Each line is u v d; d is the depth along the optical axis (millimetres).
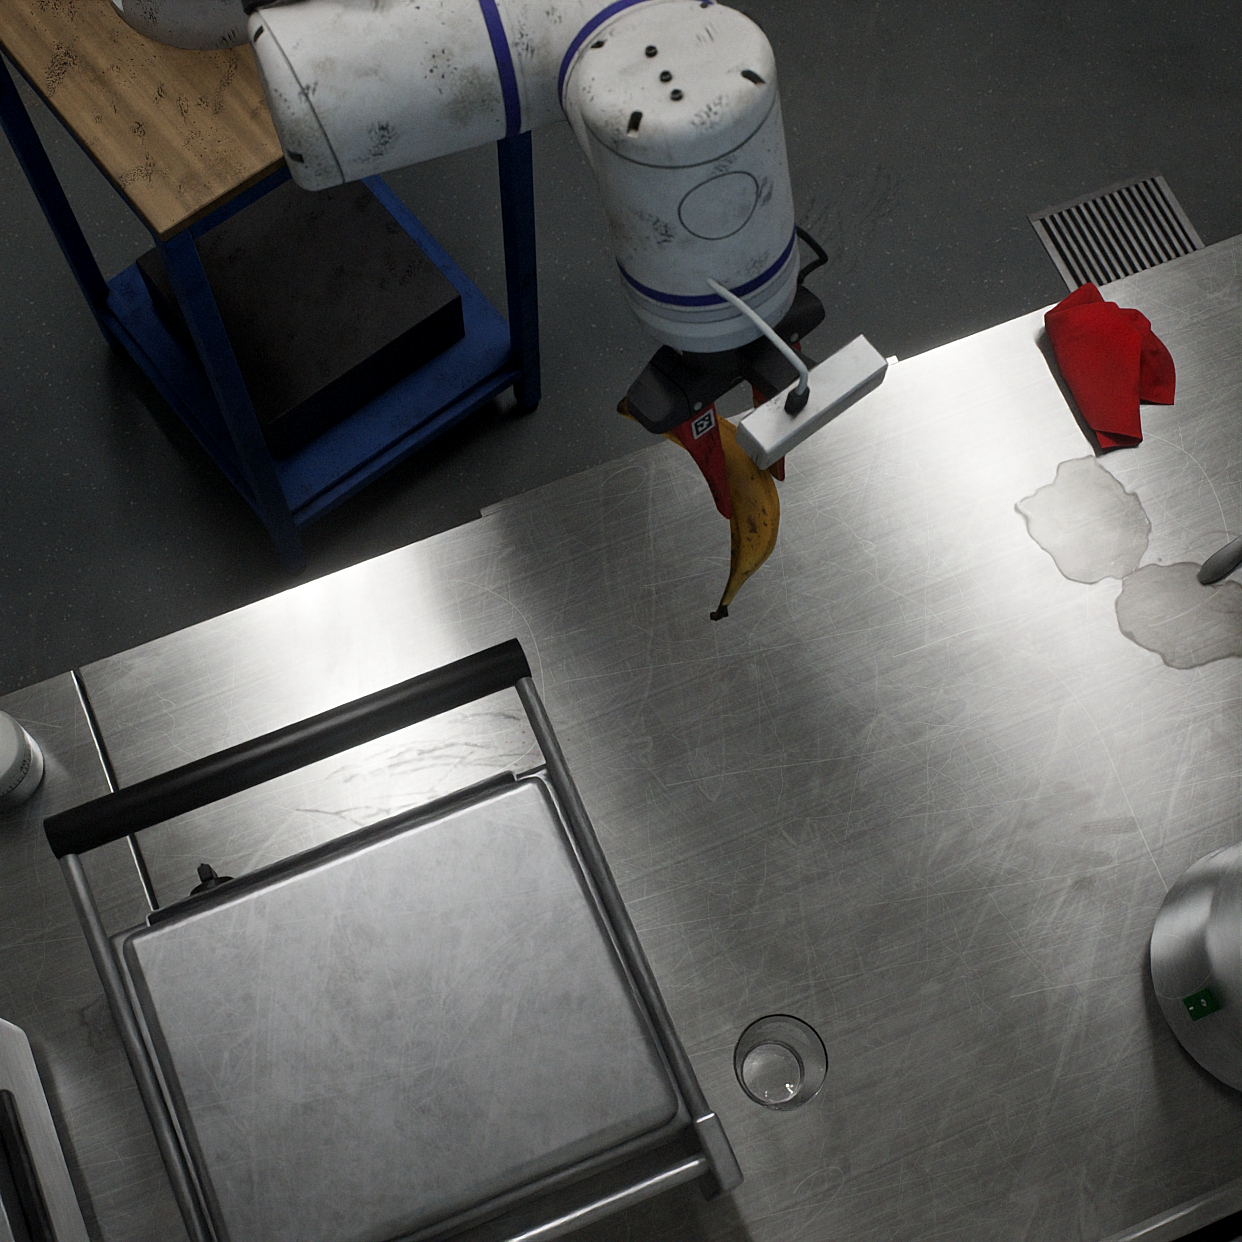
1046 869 1321
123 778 1336
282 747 1141
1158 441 1438
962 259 2527
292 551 2283
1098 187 2569
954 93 2619
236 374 1863
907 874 1319
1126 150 2590
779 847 1324
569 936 1125
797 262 1036
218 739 1347
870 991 1290
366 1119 1087
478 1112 1089
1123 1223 1239
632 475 1423
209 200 1606
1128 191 2565
